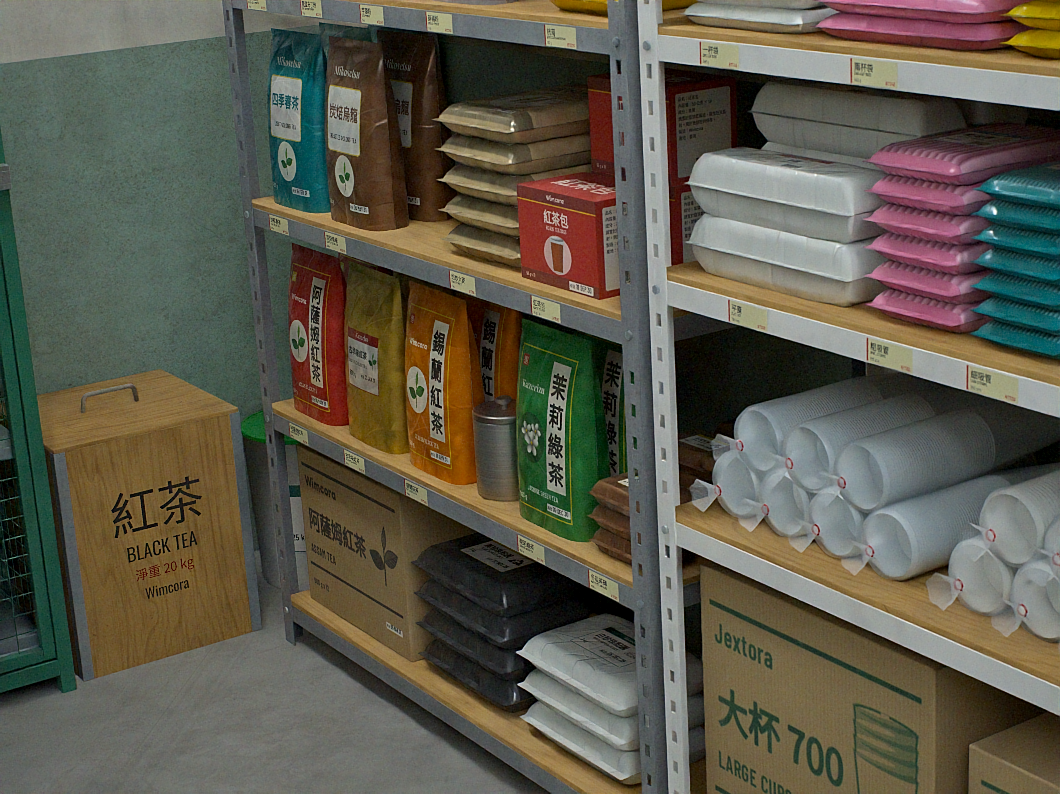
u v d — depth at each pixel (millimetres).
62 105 4168
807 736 2749
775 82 2711
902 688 2556
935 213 2353
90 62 4181
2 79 4085
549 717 3392
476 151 3183
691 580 2996
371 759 3607
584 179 3076
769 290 2623
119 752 3692
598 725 3255
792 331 2541
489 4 3058
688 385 3538
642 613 2973
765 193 2584
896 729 2583
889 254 2423
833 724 2694
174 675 4009
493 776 3517
